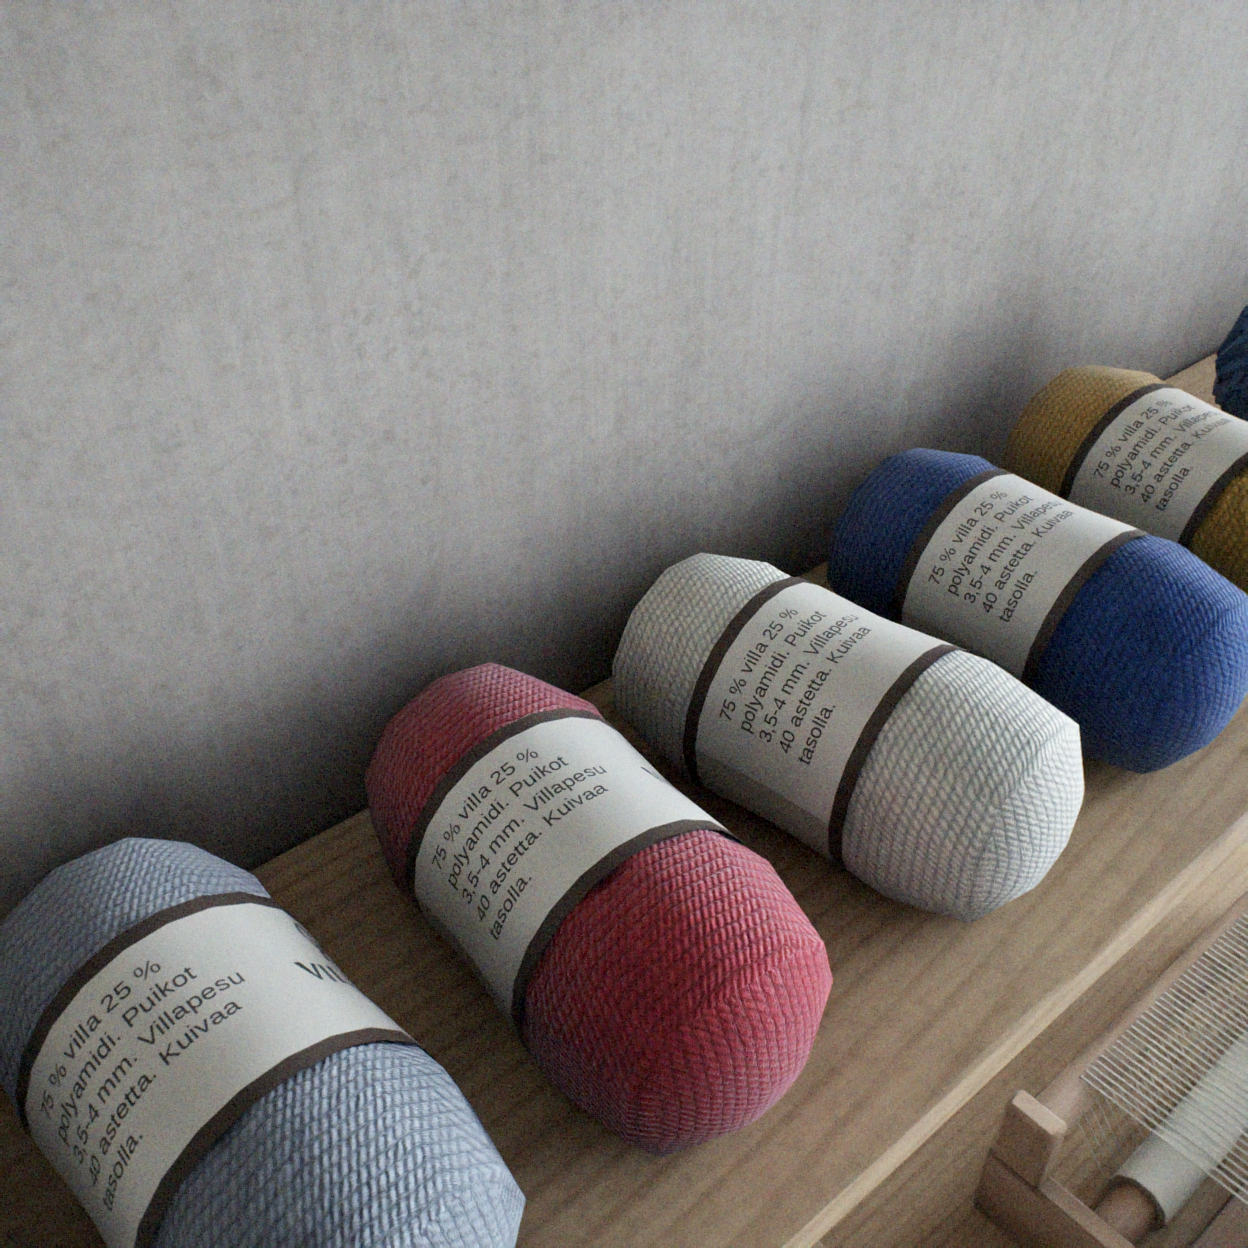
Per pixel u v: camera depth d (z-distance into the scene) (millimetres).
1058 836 357
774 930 298
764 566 413
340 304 340
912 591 449
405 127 328
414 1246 245
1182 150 594
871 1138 331
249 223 313
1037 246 550
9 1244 311
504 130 348
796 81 412
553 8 341
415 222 343
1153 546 418
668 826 318
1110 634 402
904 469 467
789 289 456
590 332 403
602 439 429
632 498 452
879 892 386
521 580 434
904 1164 894
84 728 348
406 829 349
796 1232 313
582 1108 308
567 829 319
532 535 428
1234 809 426
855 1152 328
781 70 405
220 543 349
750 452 485
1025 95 495
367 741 421
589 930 298
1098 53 514
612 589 469
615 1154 329
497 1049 354
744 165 414
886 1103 339
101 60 274
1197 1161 831
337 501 368
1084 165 545
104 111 279
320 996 286
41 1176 326
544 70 348
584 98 361
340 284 337
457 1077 347
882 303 496
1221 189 637
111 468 319
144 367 312
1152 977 1020
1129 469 491
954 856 347
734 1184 322
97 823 366
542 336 390
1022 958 377
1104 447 499
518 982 311
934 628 447
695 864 307
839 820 365
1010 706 357
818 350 484
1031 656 418
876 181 460
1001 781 343
